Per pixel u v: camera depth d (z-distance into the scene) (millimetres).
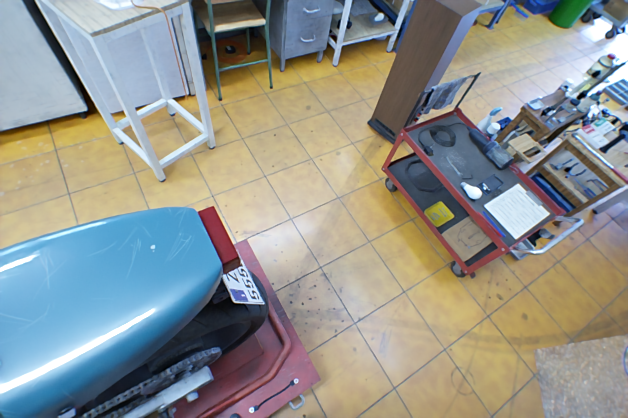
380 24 2634
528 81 2932
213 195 1853
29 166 1770
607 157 1801
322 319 1592
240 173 1957
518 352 1655
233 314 818
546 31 3471
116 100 1935
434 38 1641
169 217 580
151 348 509
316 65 2592
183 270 536
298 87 2427
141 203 1760
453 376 1548
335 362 1501
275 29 2262
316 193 1966
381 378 1496
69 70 1866
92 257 524
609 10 3504
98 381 470
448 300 1742
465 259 1655
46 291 489
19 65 1549
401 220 1959
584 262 2004
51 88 1701
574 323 1784
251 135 2121
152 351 520
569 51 3325
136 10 1174
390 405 1445
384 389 1475
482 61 2986
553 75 3047
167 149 1965
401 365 1538
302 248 1768
